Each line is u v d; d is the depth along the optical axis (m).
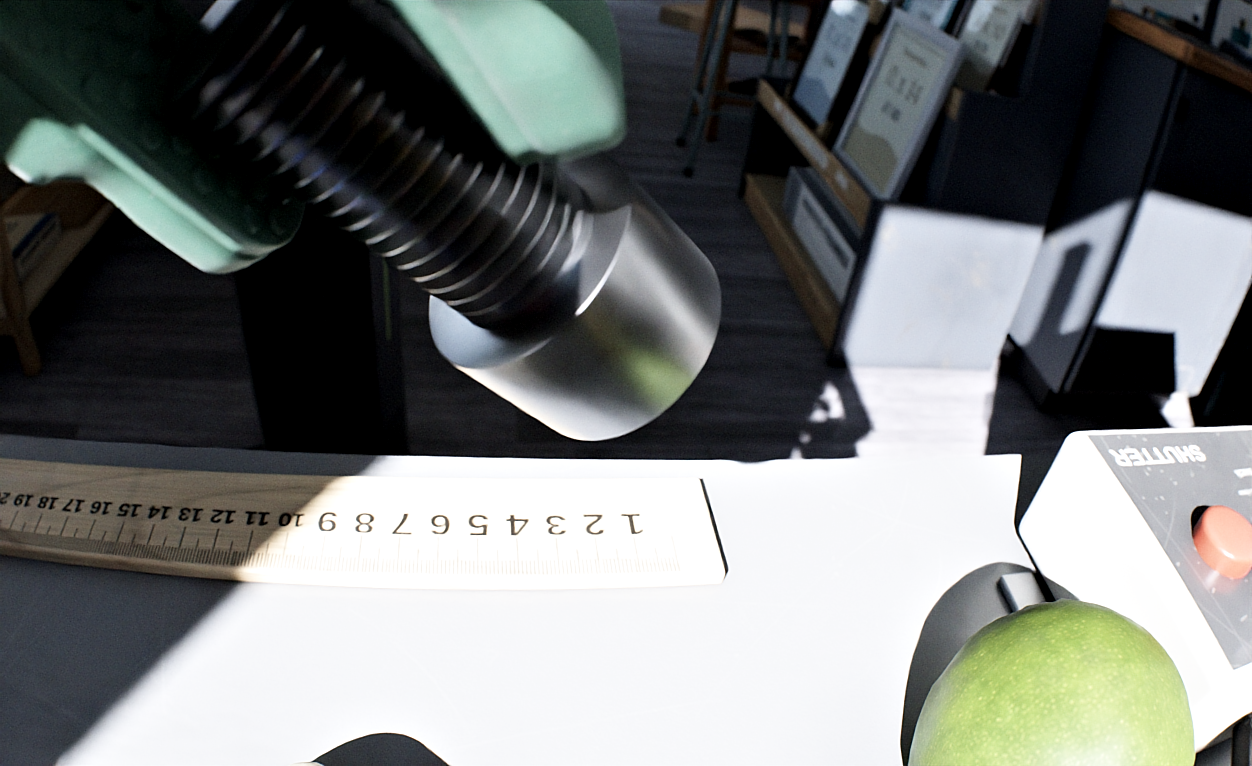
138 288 1.688
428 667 0.175
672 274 0.091
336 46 0.063
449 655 0.178
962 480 0.251
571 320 0.083
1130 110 1.325
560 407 0.094
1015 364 1.824
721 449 1.491
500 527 0.207
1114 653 0.117
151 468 0.202
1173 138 1.240
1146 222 1.351
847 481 0.245
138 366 1.459
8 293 1.251
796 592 0.207
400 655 0.176
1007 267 1.651
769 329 1.848
